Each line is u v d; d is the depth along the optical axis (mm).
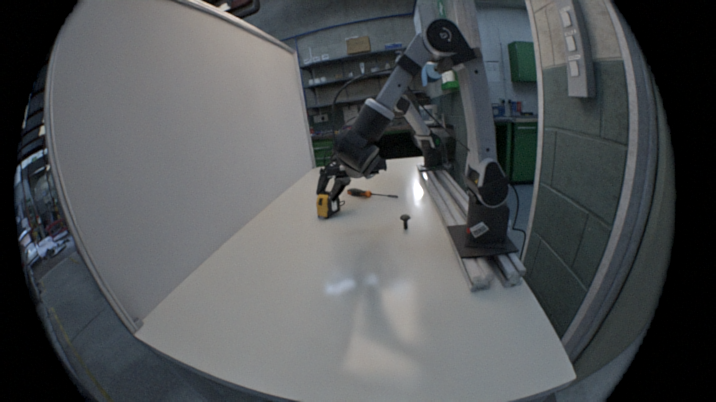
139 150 418
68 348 677
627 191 275
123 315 316
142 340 315
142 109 418
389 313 365
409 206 773
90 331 982
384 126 387
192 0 493
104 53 281
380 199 876
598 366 421
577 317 418
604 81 289
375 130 383
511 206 2111
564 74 437
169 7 432
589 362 406
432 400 210
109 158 340
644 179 239
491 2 2178
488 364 233
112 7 250
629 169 263
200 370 274
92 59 254
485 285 358
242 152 841
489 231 406
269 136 1054
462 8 1132
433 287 403
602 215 367
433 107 2081
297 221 796
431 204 759
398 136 3209
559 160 545
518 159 2432
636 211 268
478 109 340
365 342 316
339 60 2780
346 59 2831
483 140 357
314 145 2796
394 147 3278
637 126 215
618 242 305
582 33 286
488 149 361
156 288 430
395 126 2539
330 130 3293
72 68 207
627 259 298
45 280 1482
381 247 567
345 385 252
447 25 283
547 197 629
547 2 379
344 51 2895
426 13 1648
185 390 770
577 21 278
